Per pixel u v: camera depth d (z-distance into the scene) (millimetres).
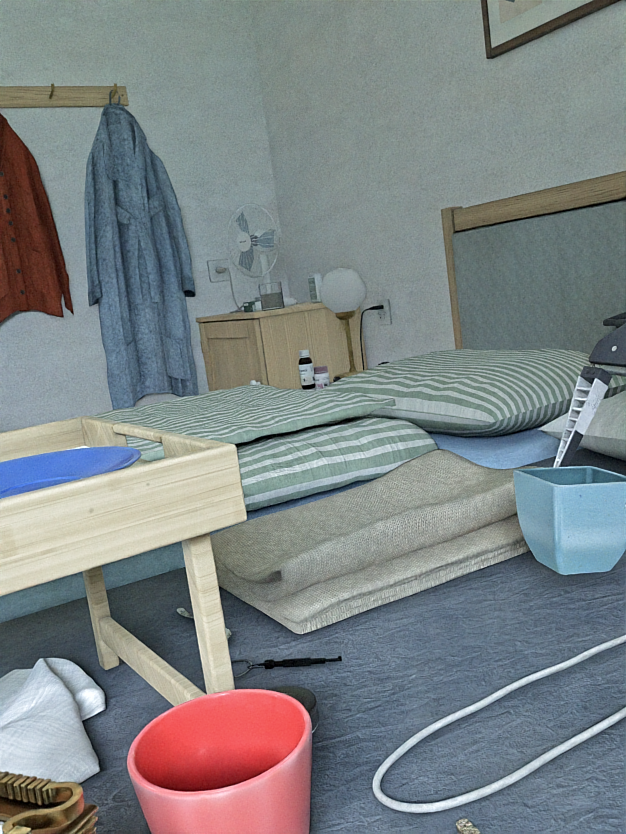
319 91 2878
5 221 2753
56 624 942
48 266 2817
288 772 438
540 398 1572
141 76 3007
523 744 589
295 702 497
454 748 596
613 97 1834
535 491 747
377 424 1436
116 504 495
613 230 1813
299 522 1041
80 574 1116
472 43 2183
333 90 2801
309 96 2942
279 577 859
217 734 519
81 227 2941
